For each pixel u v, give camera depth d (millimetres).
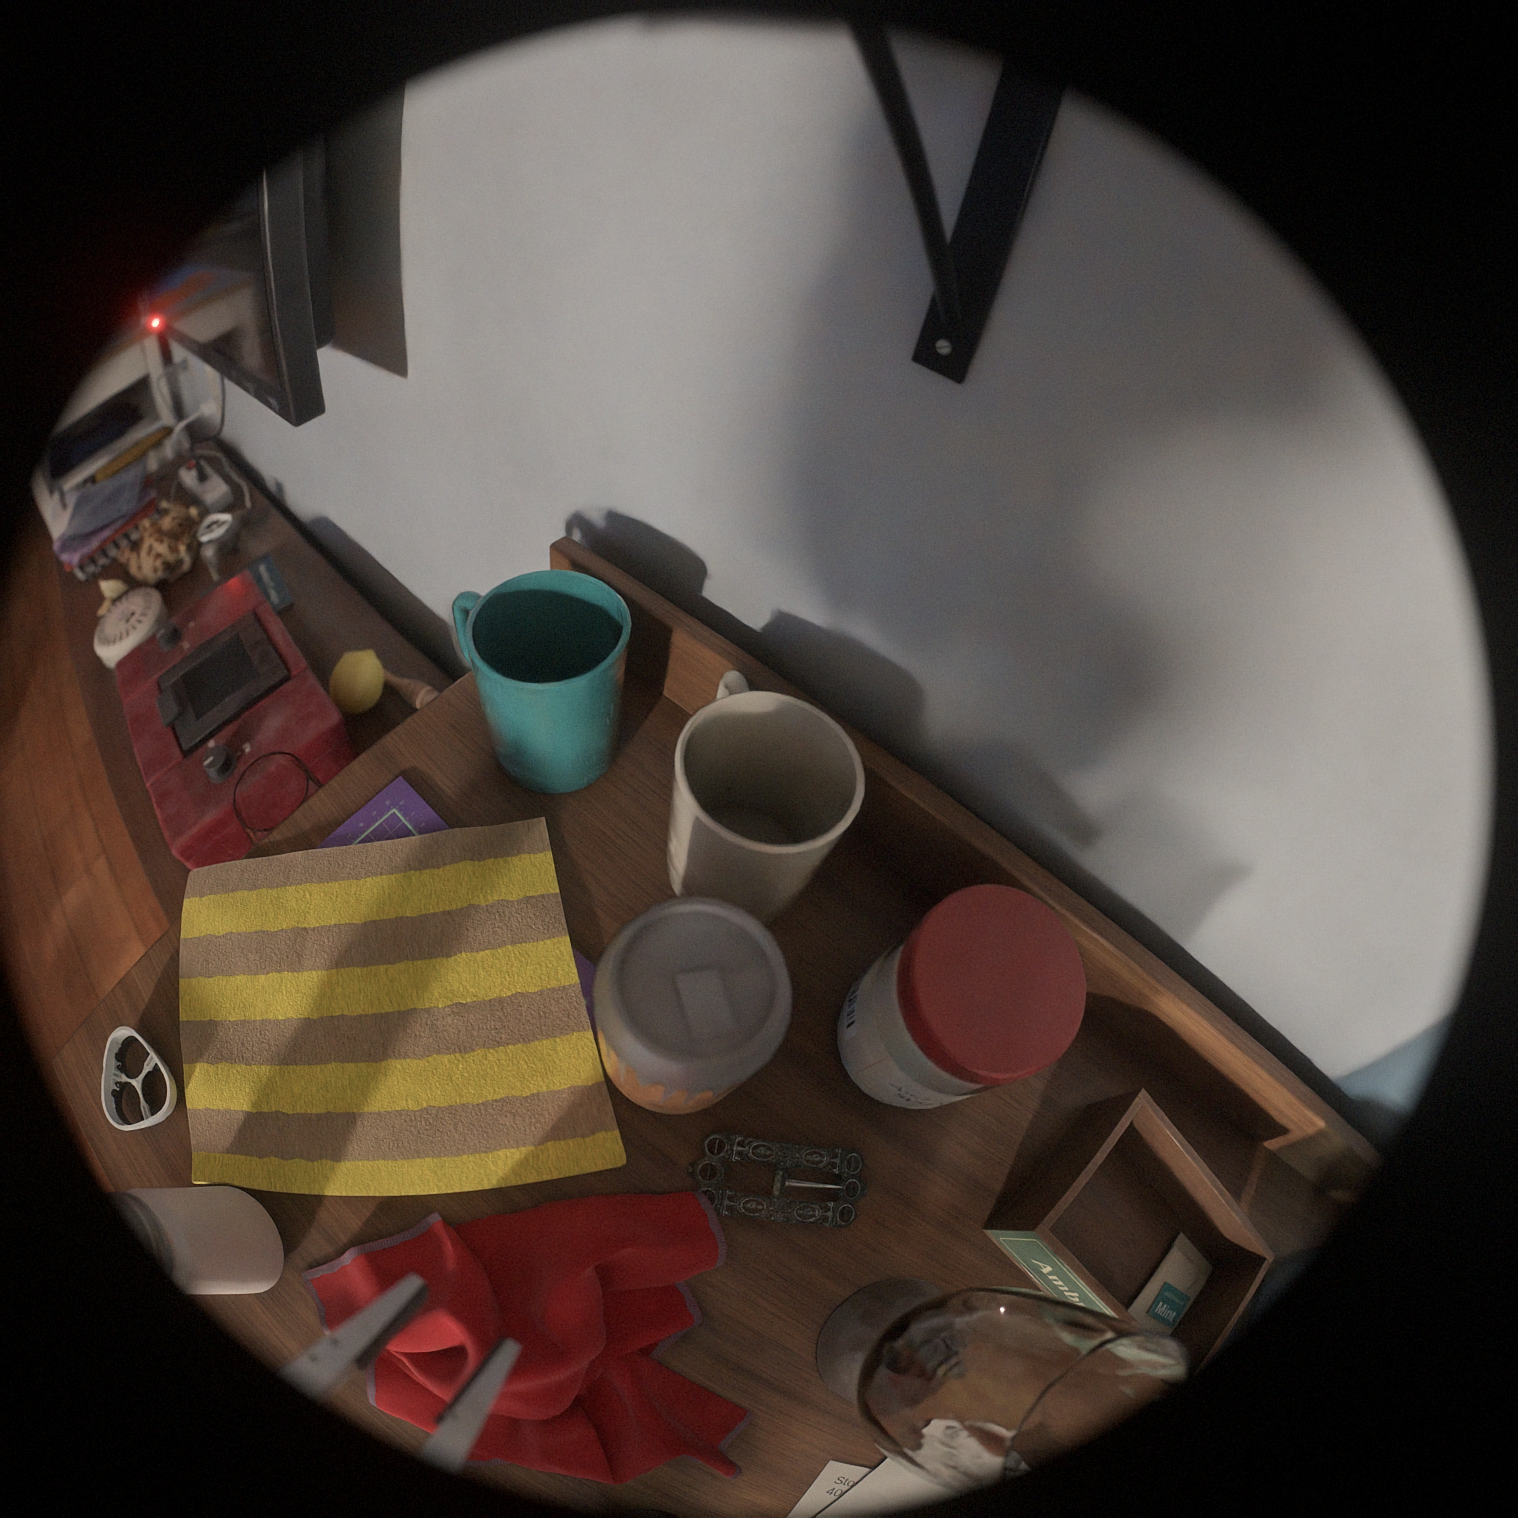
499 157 244
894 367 230
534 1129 264
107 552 708
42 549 1513
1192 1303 224
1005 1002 227
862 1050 272
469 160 253
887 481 268
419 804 345
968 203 159
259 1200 211
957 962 234
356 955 290
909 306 207
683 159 205
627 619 315
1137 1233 256
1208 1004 284
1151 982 290
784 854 262
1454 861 159
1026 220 155
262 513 817
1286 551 169
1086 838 315
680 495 350
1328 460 138
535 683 286
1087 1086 312
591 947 322
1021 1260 244
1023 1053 217
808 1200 267
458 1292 193
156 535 685
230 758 472
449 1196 240
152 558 680
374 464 560
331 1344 84
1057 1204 230
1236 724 222
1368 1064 237
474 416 415
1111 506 210
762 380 271
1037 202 148
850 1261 250
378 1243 212
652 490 360
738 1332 224
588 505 403
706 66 161
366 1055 264
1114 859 309
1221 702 222
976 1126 295
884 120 96
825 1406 203
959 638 297
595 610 342
